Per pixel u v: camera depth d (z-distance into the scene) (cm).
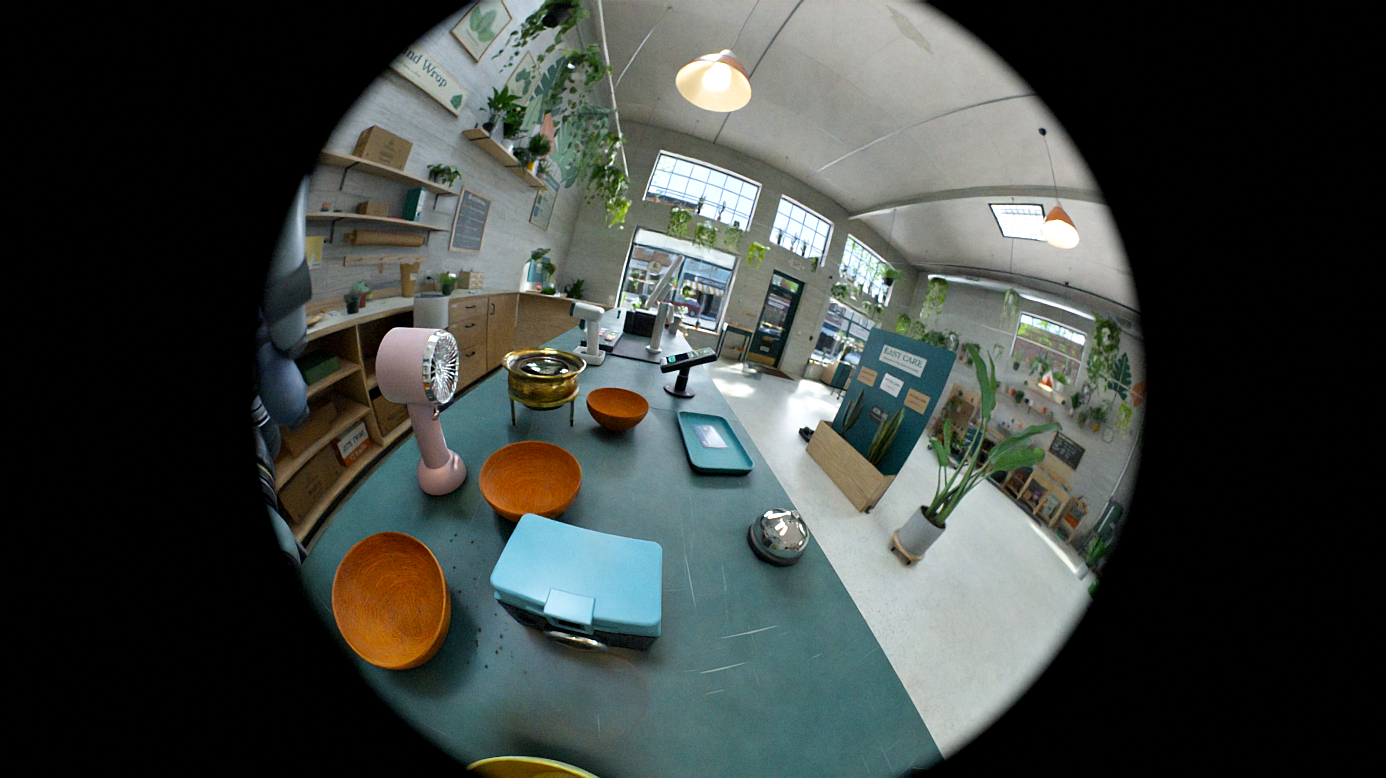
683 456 42.7
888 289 654.7
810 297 605.1
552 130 187.5
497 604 11.5
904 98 105.8
